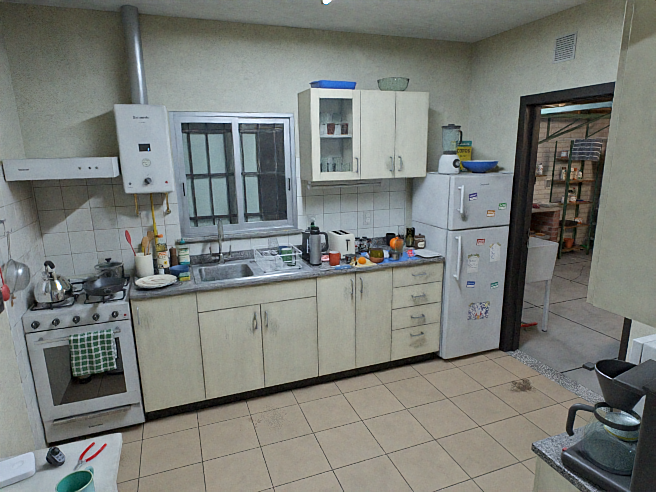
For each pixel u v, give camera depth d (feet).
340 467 7.668
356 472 7.538
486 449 8.059
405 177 11.992
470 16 9.468
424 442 8.282
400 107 10.357
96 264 9.632
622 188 2.911
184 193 9.921
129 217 9.667
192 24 9.306
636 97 2.768
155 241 9.843
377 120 10.215
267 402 9.676
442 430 8.621
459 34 10.962
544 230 20.822
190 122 9.759
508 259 11.354
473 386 10.188
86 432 8.404
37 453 4.555
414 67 11.388
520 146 10.598
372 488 7.177
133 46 8.545
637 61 2.741
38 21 8.347
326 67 10.550
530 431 8.548
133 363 8.412
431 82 11.661
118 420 8.579
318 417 9.104
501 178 10.599
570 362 11.243
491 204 10.661
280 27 9.966
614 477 3.342
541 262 12.414
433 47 11.461
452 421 8.899
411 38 11.182
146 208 9.754
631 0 2.745
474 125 12.114
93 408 8.322
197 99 9.662
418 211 11.709
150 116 8.760
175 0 8.171
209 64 9.596
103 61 8.869
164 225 9.974
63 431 8.245
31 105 8.593
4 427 6.507
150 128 8.807
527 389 10.027
